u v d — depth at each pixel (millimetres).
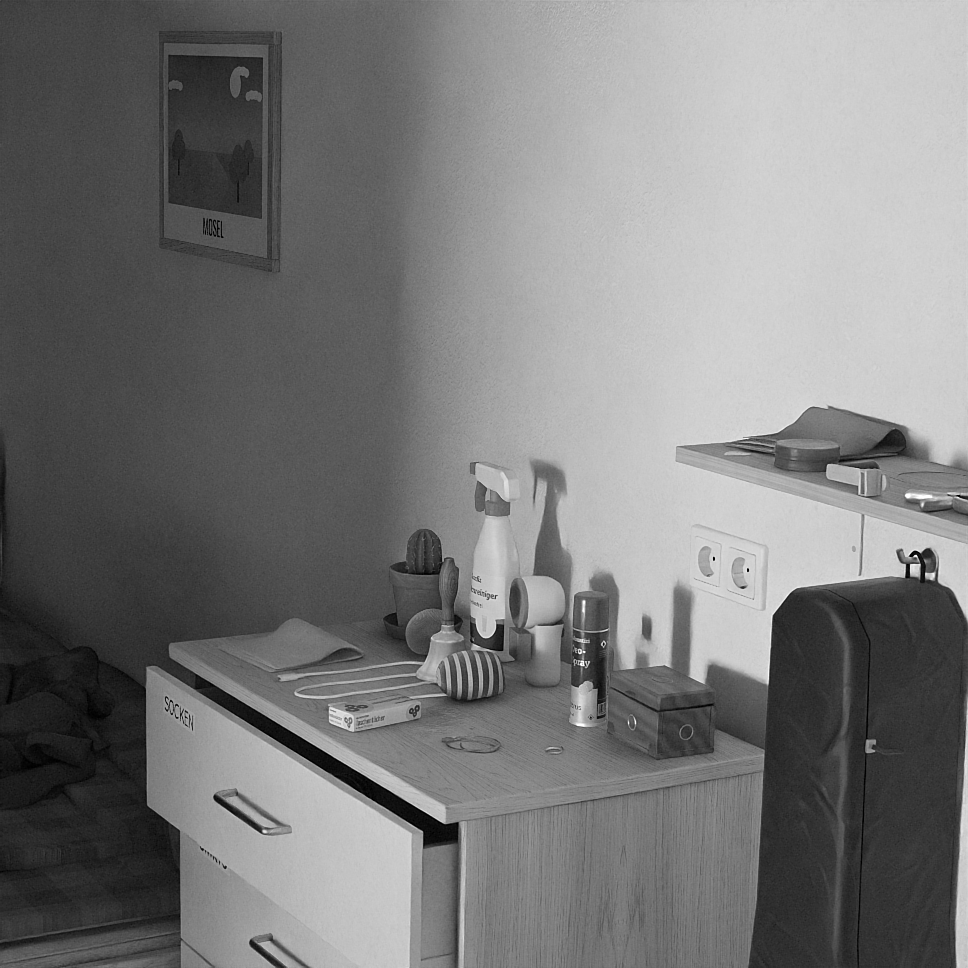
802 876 2498
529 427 3243
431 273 3456
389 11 3511
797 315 2699
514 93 3212
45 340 4964
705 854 2748
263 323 3988
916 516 2229
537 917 2640
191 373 4280
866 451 2511
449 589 3036
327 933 2746
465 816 2562
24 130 4985
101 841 3570
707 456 2523
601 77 3020
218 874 3154
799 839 2498
